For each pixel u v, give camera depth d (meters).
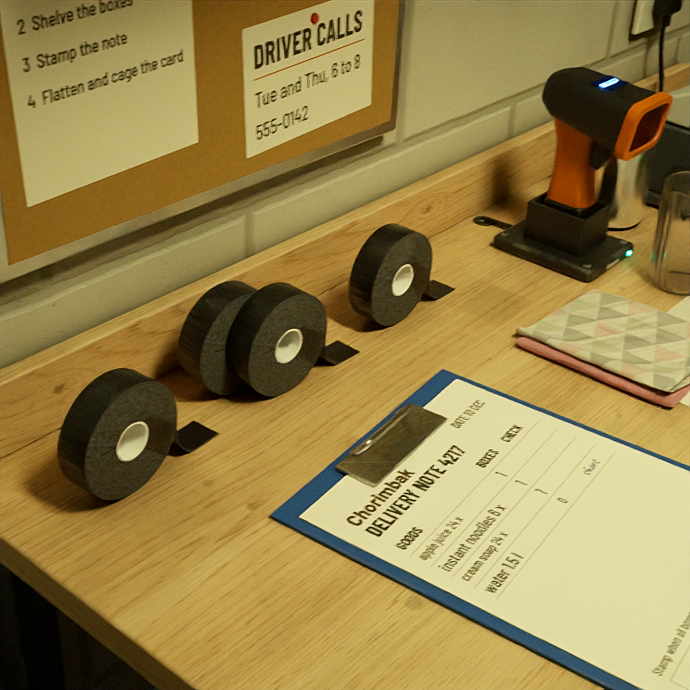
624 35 1.304
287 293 0.812
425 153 1.067
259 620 0.646
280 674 0.612
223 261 0.896
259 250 0.926
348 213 0.994
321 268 0.971
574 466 0.780
